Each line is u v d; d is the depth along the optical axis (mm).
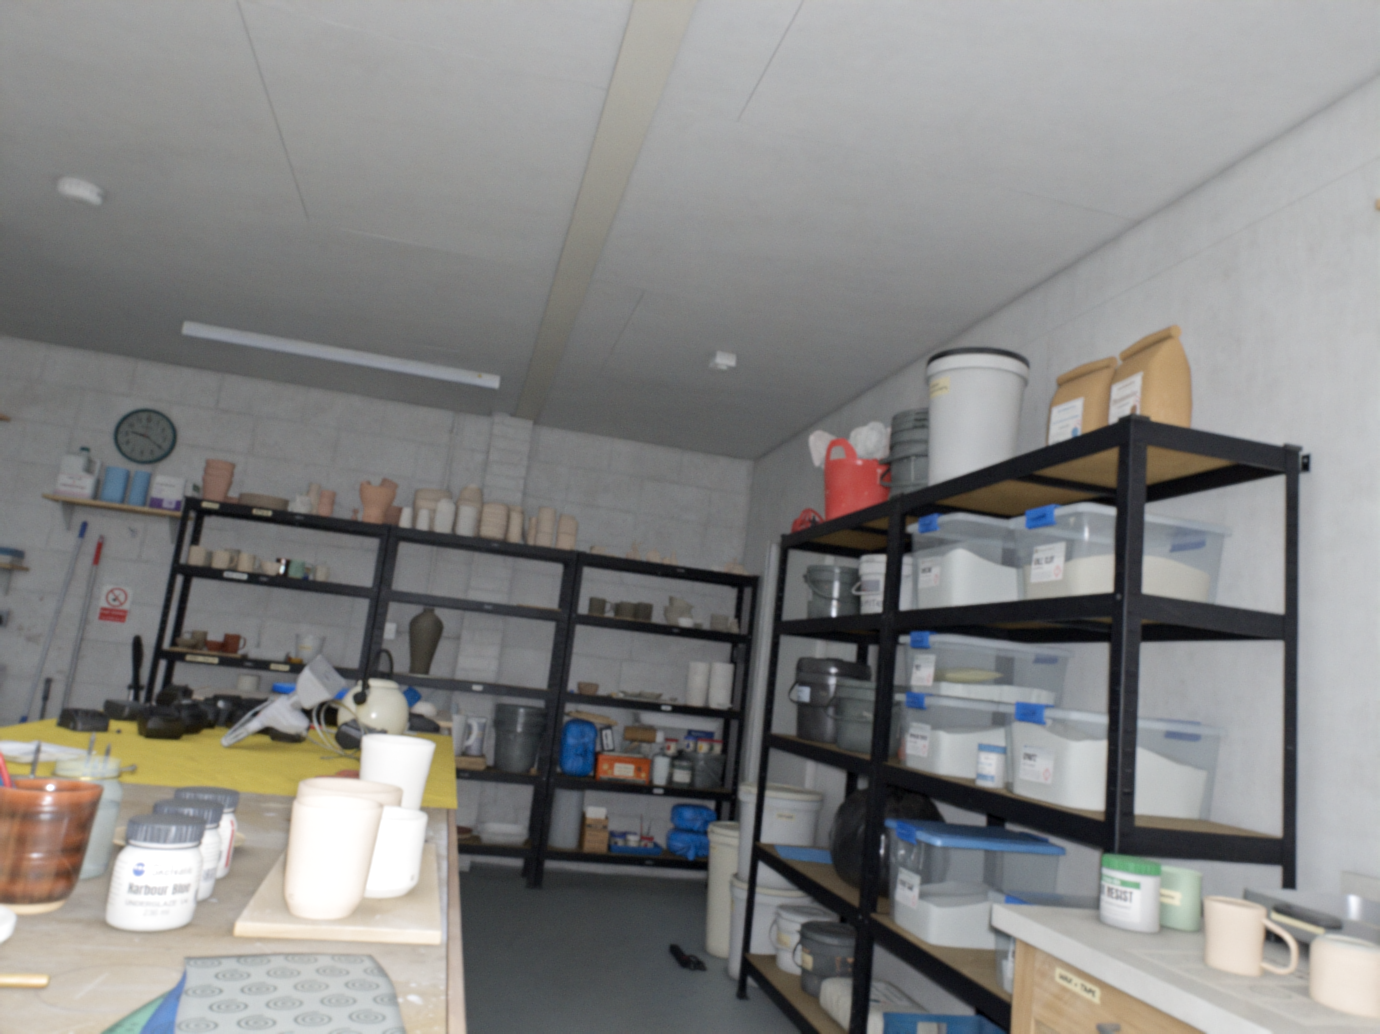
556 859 5140
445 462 5735
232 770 1835
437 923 929
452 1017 729
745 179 2752
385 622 5380
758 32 2126
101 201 3318
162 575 5289
